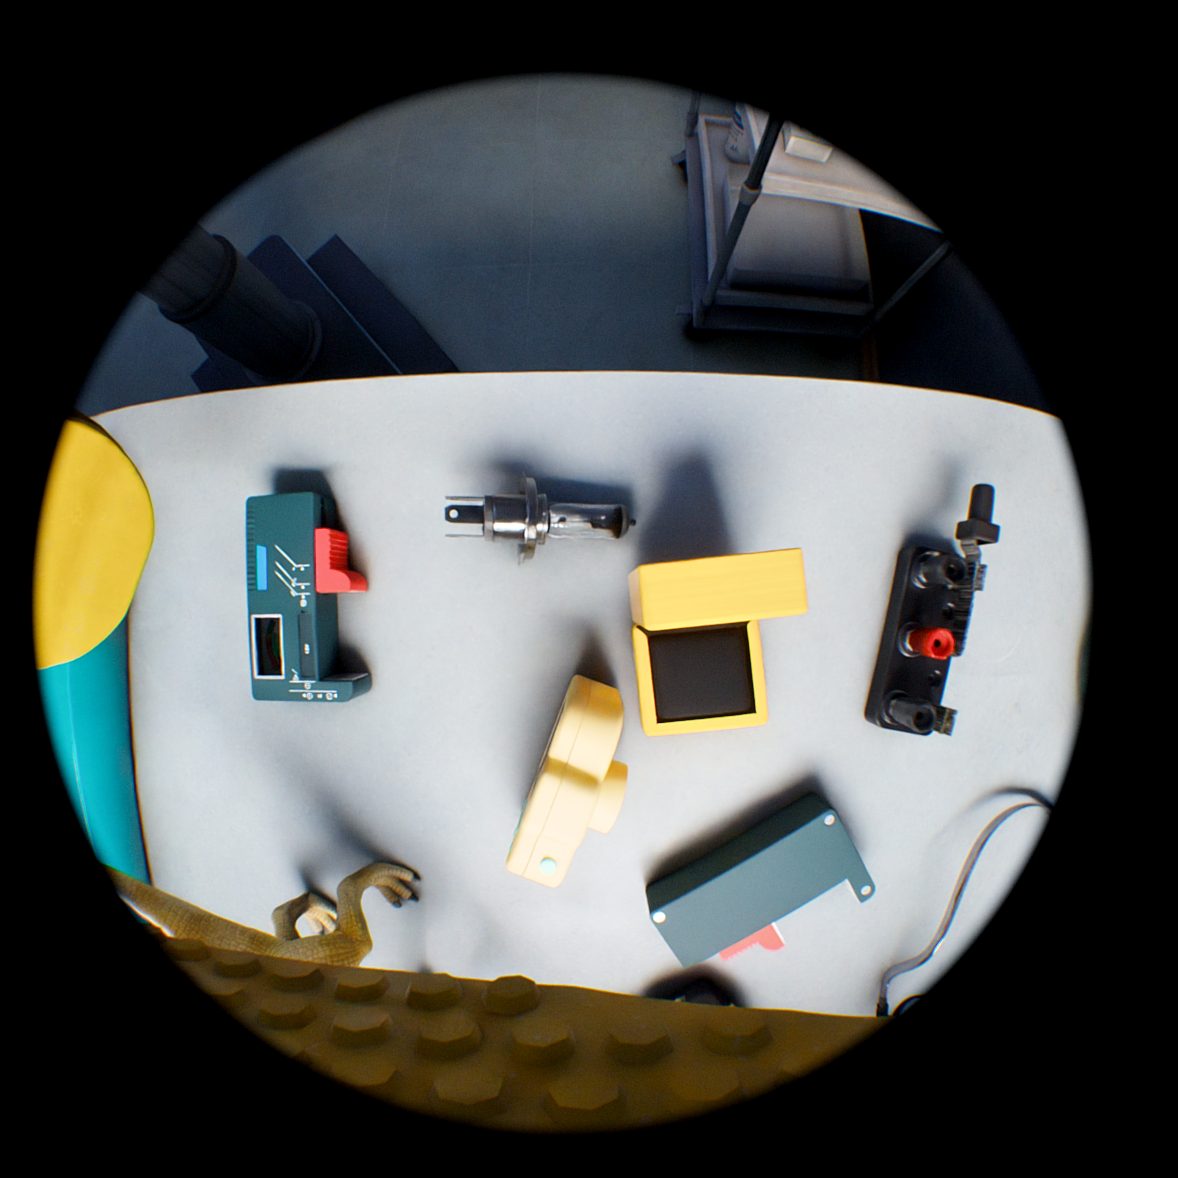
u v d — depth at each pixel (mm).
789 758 233
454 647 242
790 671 232
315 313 867
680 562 163
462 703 242
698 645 217
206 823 255
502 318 1092
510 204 1084
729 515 232
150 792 257
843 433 227
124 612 153
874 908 231
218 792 253
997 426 221
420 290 1103
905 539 226
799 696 232
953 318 718
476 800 243
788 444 229
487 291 1093
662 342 1070
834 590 229
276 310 747
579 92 1062
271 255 878
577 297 1080
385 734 246
